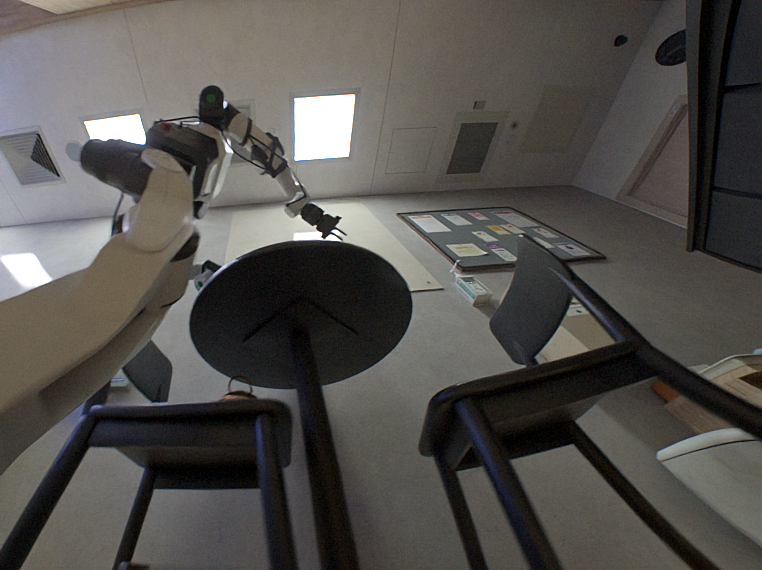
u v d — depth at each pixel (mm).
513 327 708
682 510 501
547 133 2206
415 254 1645
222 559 579
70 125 2185
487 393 384
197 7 1731
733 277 1130
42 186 2516
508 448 526
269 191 2586
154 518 657
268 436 370
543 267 550
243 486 568
